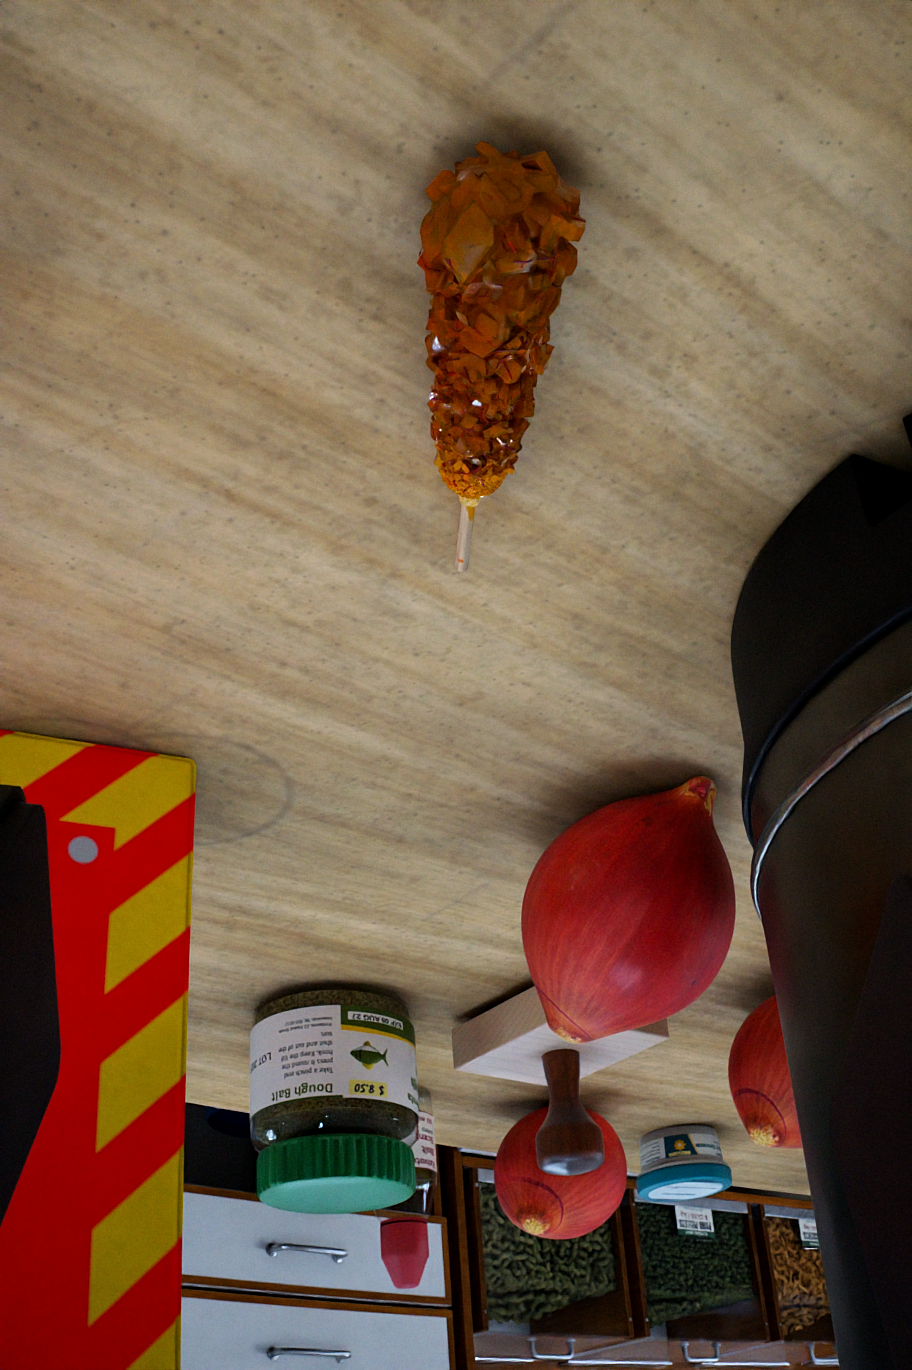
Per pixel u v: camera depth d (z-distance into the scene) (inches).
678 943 17.07
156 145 10.06
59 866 15.64
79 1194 13.76
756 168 10.60
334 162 10.32
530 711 16.85
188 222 10.67
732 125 10.26
